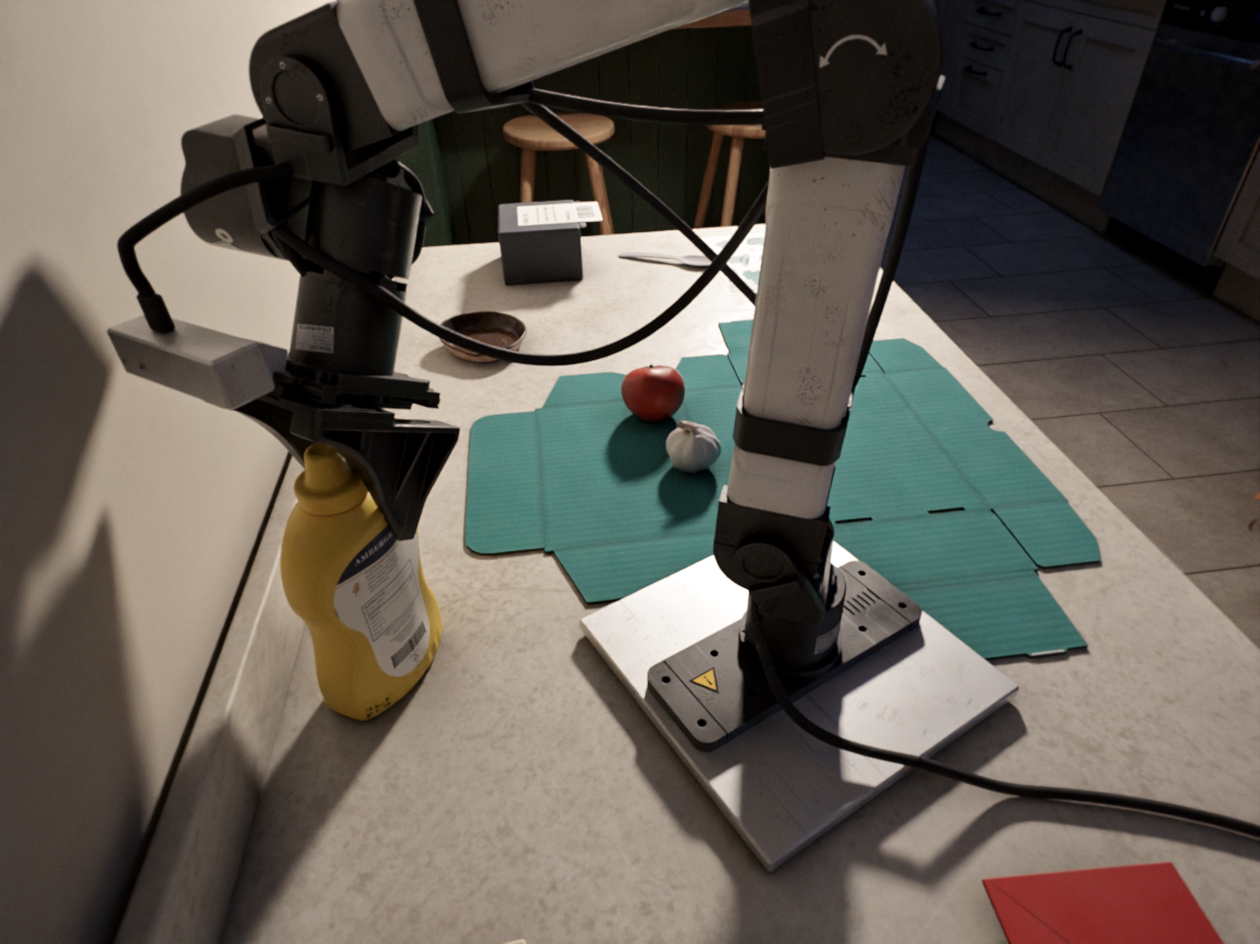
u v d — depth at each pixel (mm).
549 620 603
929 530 674
